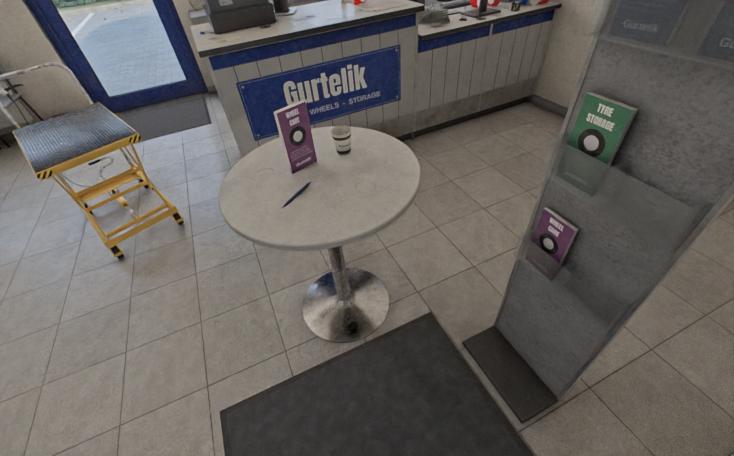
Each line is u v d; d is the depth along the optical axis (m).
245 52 1.814
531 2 2.487
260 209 0.991
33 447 1.260
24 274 1.945
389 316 1.534
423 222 1.969
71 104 3.379
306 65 1.986
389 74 2.237
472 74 2.517
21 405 1.382
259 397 1.318
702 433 1.111
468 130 2.710
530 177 2.191
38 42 3.018
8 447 1.268
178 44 3.495
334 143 1.152
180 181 2.530
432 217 1.994
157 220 2.009
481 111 2.830
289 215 0.959
